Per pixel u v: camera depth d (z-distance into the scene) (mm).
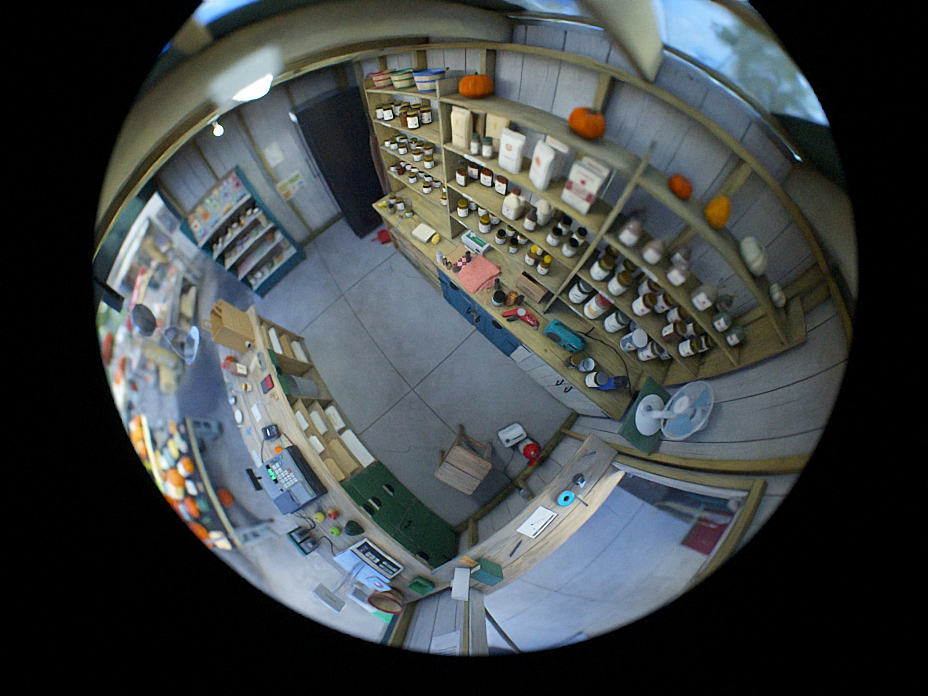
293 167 2027
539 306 1474
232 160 1257
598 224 752
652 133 541
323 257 2700
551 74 652
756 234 360
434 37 796
